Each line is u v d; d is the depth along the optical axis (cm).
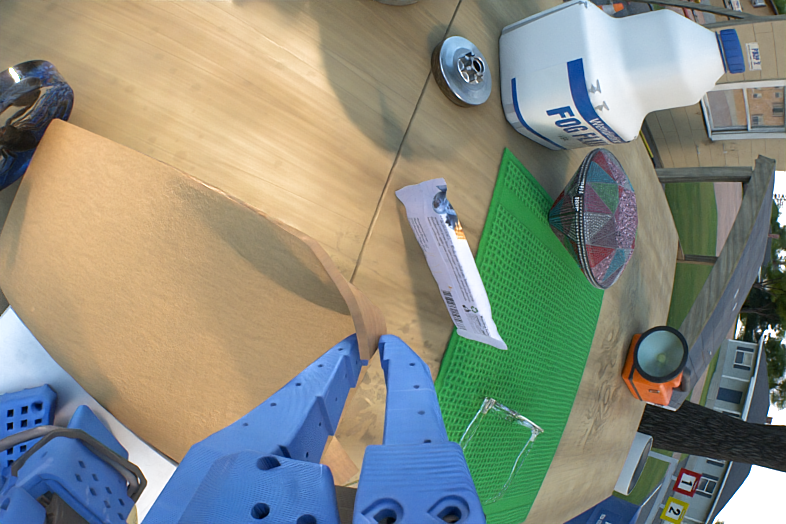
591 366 57.8
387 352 10.8
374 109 27.6
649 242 76.0
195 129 20.1
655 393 67.2
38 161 12.2
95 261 12.5
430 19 30.2
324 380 9.7
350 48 25.8
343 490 5.7
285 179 24.1
